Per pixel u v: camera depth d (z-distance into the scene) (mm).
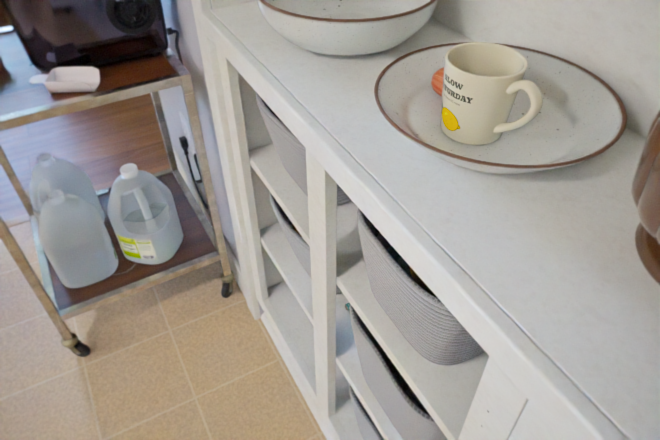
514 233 472
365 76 693
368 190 520
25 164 2008
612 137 510
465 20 770
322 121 612
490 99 511
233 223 1257
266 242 1190
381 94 579
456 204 502
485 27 739
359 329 792
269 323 1429
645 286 425
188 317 1470
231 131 1022
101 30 1027
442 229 477
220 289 1543
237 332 1431
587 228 476
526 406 428
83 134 2157
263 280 1295
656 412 346
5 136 2152
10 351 1393
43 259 1407
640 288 424
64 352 1389
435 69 654
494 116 528
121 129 2182
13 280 1576
